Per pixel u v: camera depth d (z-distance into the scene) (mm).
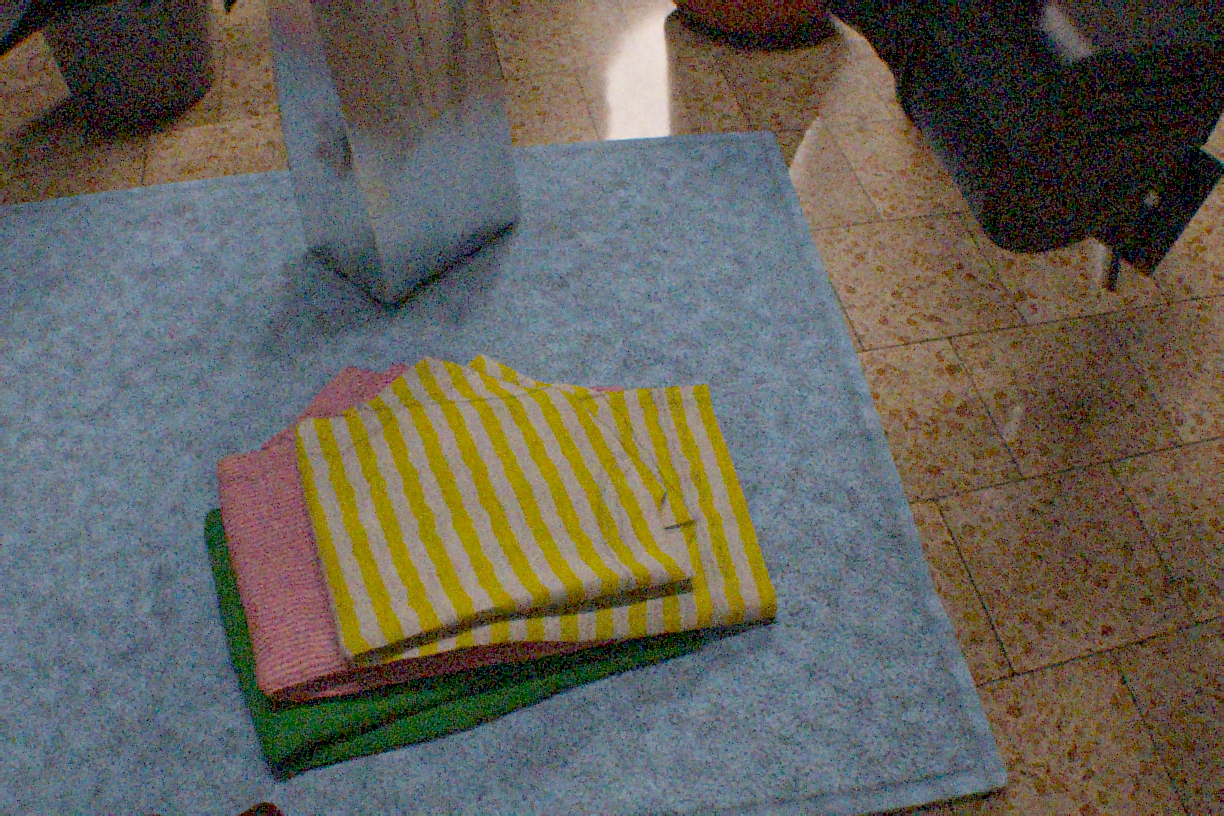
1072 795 377
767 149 613
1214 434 486
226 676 405
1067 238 281
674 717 397
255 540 419
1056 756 387
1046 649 417
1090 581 437
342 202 513
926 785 378
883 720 395
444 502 425
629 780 381
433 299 536
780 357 511
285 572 411
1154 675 407
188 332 523
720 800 376
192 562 438
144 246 564
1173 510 459
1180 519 456
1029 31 225
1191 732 391
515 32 703
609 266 550
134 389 499
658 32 702
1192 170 339
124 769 379
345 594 393
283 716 382
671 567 412
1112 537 450
